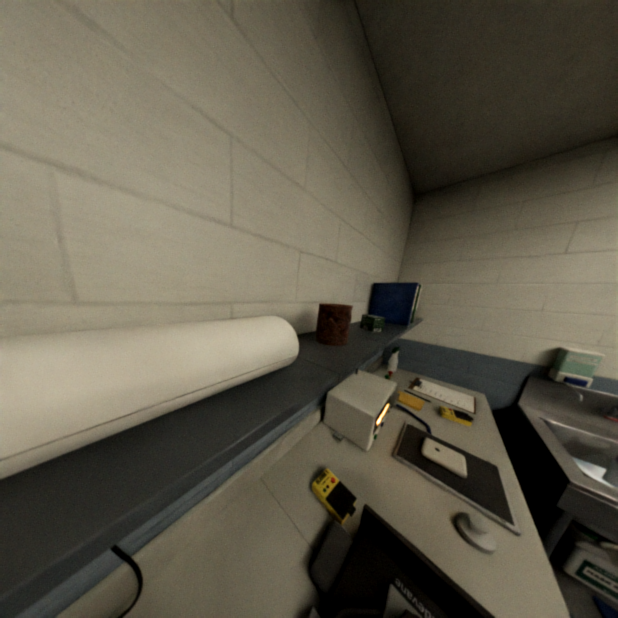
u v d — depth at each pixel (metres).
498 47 0.507
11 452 0.092
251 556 0.369
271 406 0.197
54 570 0.080
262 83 0.316
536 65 0.541
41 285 0.190
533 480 1.001
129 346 0.136
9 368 0.097
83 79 0.183
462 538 0.415
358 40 0.480
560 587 0.664
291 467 0.562
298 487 0.505
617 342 0.790
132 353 0.133
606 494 0.531
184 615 0.299
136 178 0.226
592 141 0.777
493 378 1.071
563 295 0.873
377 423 0.632
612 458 0.755
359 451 0.634
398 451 0.626
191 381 0.154
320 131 0.445
